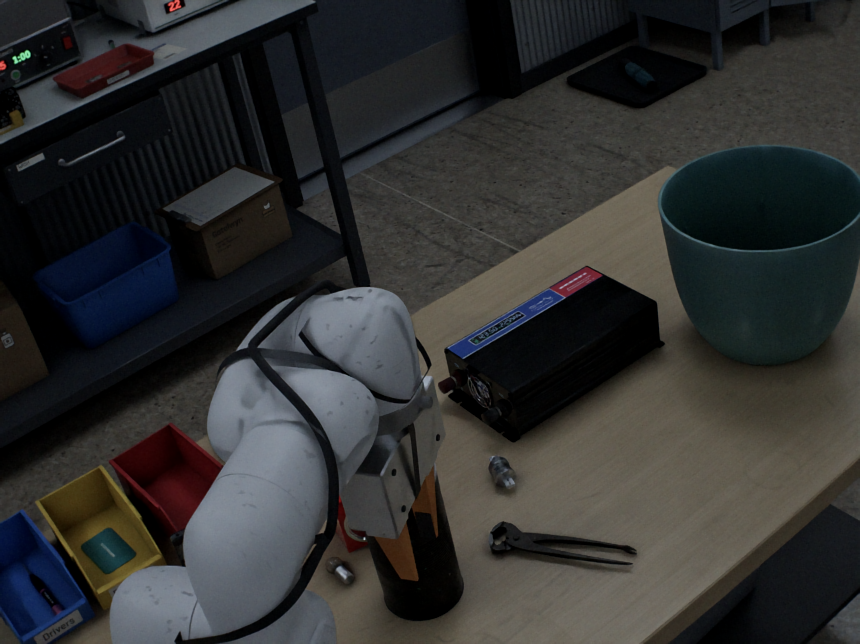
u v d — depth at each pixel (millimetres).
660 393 1693
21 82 2818
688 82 4221
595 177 3785
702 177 1758
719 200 1788
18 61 2791
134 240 3375
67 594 1556
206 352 3358
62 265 3260
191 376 3274
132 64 2731
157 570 836
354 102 4117
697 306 1653
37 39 2801
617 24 4579
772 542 1441
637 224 2074
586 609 1394
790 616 1979
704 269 1586
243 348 889
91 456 3055
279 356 878
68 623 1494
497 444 1667
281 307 926
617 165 3825
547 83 4436
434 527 1078
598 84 4341
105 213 3545
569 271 1990
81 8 3240
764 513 1465
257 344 875
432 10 4169
